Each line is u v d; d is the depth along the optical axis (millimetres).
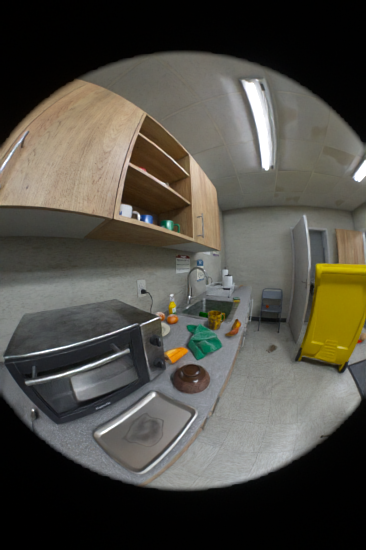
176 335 622
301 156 586
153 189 525
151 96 254
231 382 951
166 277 1025
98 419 104
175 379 290
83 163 185
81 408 96
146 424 133
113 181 284
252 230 2402
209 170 1336
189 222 732
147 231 481
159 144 567
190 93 250
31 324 142
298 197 1461
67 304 398
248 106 281
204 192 906
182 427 133
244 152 897
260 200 1979
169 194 586
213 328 663
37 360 71
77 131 112
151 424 136
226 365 368
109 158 247
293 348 1186
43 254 302
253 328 2107
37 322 164
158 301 941
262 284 2354
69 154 137
